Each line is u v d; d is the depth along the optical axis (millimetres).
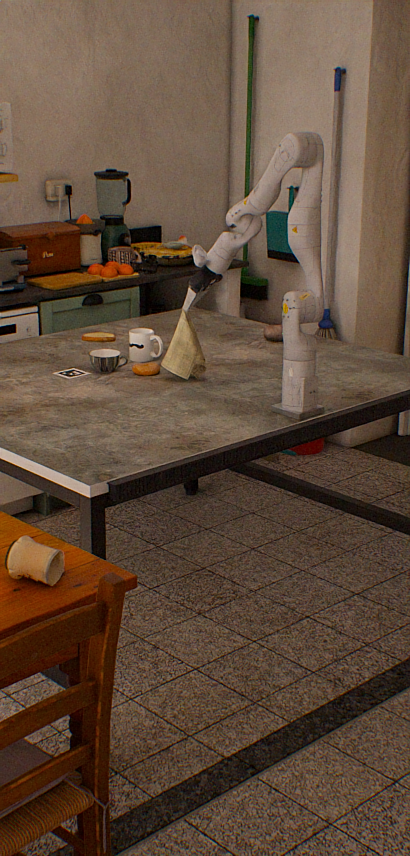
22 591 2162
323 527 4453
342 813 2776
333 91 4991
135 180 5186
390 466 5119
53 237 4544
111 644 1989
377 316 5266
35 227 4610
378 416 3357
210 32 5279
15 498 4399
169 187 5331
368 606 3819
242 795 2840
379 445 5394
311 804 2808
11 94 4644
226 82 5416
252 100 5352
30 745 2165
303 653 3515
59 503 4623
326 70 4996
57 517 4527
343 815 2770
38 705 1891
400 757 2999
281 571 4071
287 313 3130
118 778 2902
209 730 3111
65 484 2752
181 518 4526
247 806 2798
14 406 3274
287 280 5426
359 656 3501
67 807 2062
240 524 4474
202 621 3707
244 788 2867
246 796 2836
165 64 5145
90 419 3164
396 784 2888
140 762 2967
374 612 3778
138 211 5240
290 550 4244
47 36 4695
